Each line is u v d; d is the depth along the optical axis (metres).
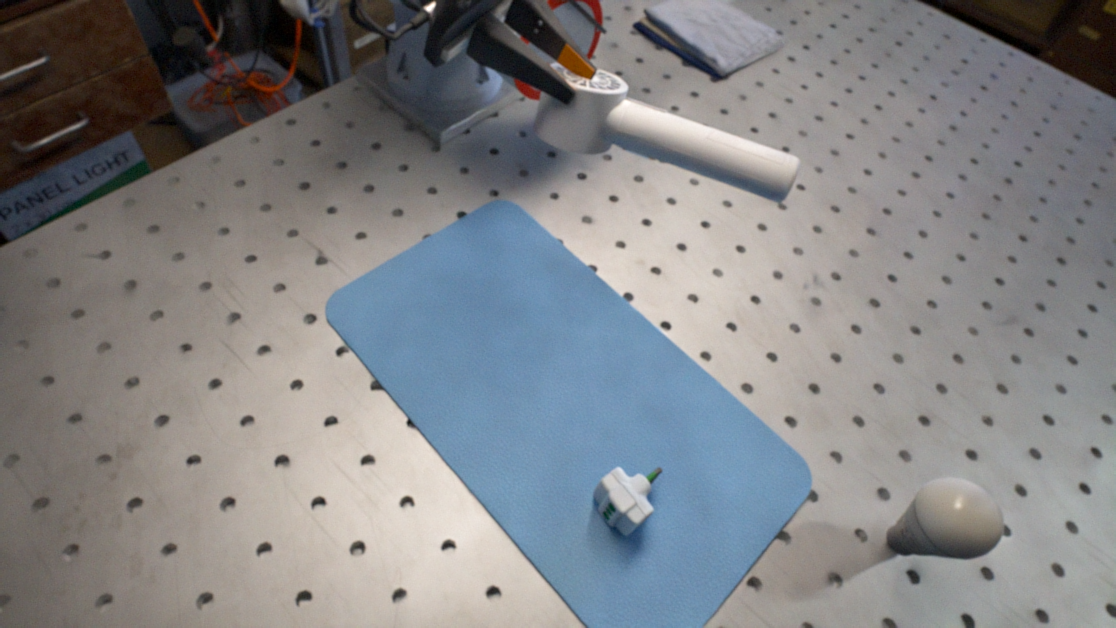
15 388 0.518
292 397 0.543
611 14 0.963
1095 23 1.823
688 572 0.493
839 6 1.064
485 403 0.557
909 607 0.499
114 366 0.540
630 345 0.610
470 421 0.546
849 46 0.991
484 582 0.475
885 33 1.029
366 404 0.547
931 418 0.605
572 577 0.481
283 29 2.068
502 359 0.585
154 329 0.565
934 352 0.653
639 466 0.539
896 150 0.847
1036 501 0.566
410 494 0.507
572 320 0.619
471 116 0.759
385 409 0.547
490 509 0.504
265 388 0.545
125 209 0.640
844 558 0.516
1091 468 0.593
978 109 0.930
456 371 0.572
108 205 0.641
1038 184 0.841
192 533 0.470
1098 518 0.563
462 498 0.510
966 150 0.866
